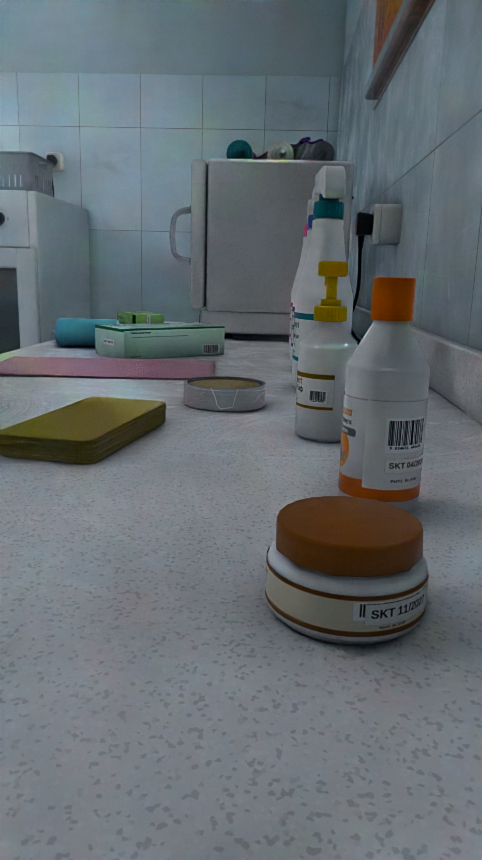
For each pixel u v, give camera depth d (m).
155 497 0.369
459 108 0.768
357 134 1.868
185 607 0.247
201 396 0.608
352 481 0.349
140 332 0.953
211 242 1.260
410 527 0.236
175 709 0.189
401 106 1.161
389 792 0.161
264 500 0.369
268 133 2.608
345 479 0.354
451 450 0.491
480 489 0.400
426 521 0.343
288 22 2.524
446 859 0.142
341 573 0.220
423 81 0.980
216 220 1.250
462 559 0.297
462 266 0.729
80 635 0.226
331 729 0.182
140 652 0.217
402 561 0.224
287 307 1.279
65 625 0.232
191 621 0.237
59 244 2.371
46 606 0.245
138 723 0.183
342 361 0.489
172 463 0.436
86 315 2.737
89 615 0.240
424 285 0.918
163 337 0.979
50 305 2.303
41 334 2.230
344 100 2.344
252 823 0.150
